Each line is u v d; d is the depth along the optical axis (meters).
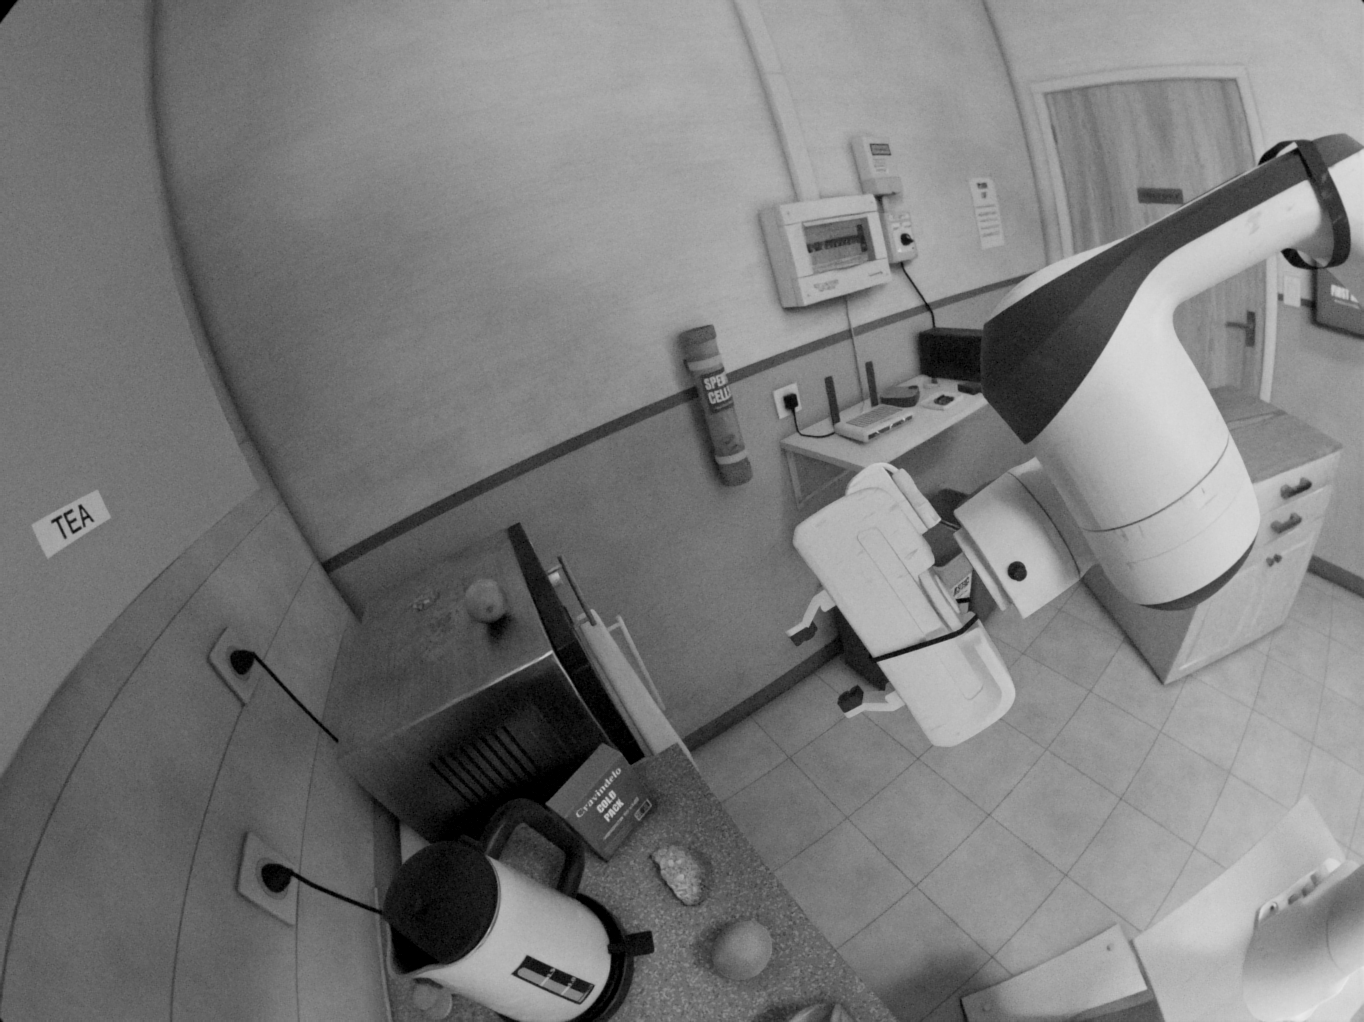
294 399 0.793
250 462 0.729
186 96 0.404
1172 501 0.140
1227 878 0.227
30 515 0.065
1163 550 0.149
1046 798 1.046
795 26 0.957
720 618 1.488
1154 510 0.147
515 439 1.049
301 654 0.665
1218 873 0.566
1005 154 1.482
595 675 0.595
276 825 0.388
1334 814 0.380
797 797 1.361
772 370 1.297
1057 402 0.164
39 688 0.053
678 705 1.528
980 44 1.246
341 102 0.614
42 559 0.068
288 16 0.443
